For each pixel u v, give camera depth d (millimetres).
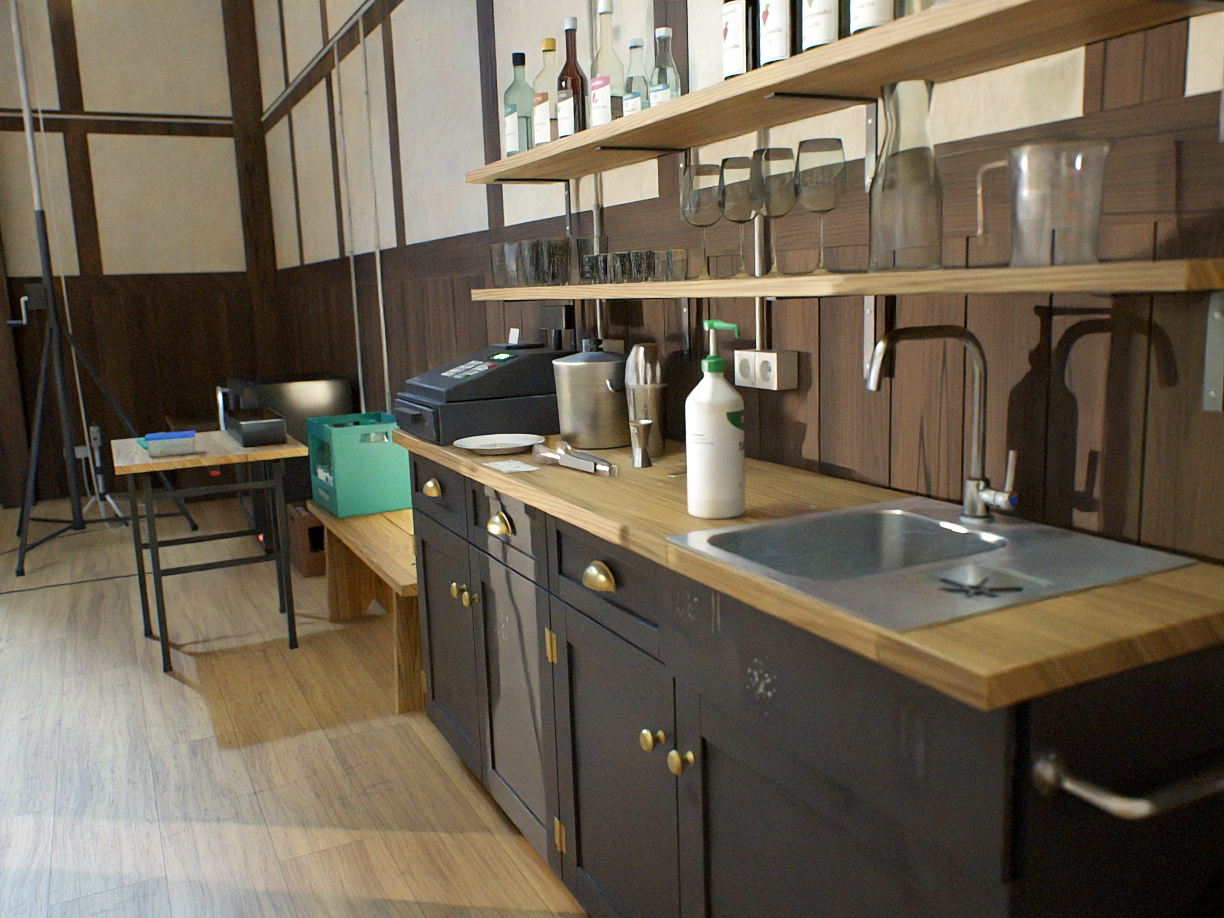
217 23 6758
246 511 5302
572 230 2716
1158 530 1281
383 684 3321
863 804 1131
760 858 1351
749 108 1661
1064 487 1403
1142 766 1012
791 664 1203
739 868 1403
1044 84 1360
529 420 2422
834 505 1582
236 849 2356
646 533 1447
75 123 6471
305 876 2236
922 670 965
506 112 2536
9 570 4936
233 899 2160
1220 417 1195
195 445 3649
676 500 1660
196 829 2452
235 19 6640
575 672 1850
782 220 1899
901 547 1513
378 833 2404
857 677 1096
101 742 2959
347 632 3847
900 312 1651
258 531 4033
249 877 2240
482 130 3229
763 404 2021
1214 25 1152
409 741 2891
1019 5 1079
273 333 7008
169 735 2990
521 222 3024
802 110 1699
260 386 4932
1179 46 1188
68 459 5283
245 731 2998
